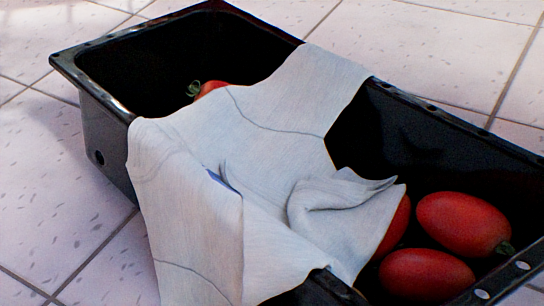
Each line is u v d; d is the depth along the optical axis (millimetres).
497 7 977
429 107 542
